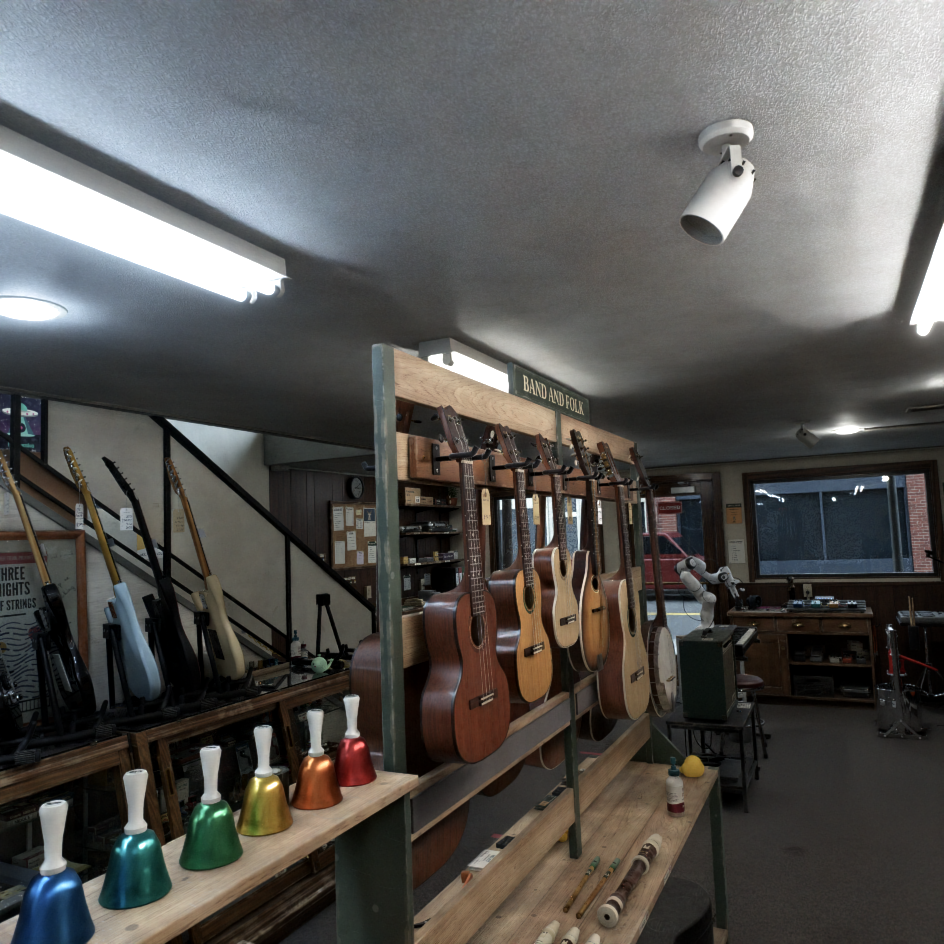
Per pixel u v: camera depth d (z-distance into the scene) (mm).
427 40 954
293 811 1062
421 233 1554
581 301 2051
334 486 6666
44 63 970
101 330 2148
